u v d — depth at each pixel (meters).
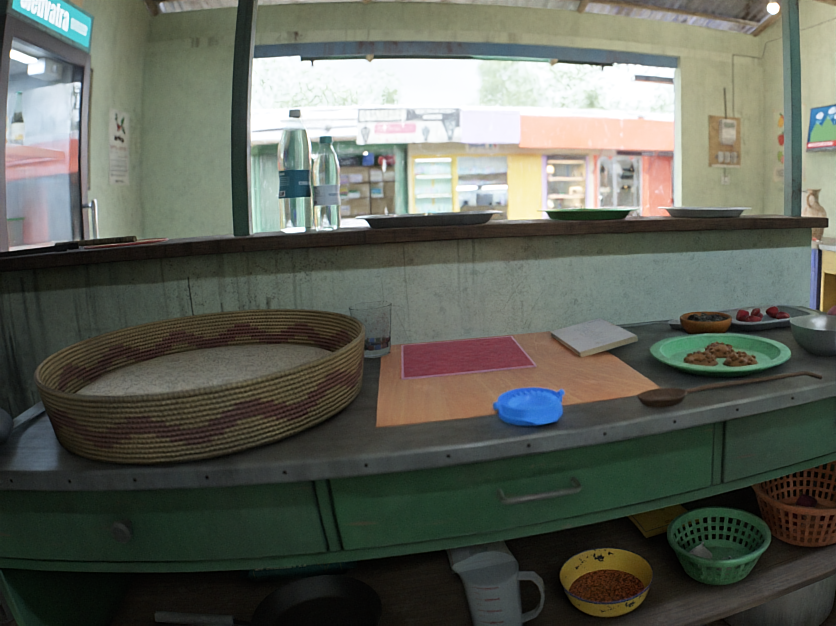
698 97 4.503
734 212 1.526
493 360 1.098
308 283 1.129
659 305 1.487
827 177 4.120
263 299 1.090
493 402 0.805
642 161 12.298
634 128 11.356
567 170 13.246
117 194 2.566
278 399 0.667
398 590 1.021
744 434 0.924
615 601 0.936
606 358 1.132
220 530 0.602
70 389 0.676
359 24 3.434
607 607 0.939
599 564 1.103
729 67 4.583
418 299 1.237
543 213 11.571
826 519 1.157
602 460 0.823
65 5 1.162
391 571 1.082
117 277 0.934
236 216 1.075
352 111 11.016
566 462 0.800
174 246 0.951
